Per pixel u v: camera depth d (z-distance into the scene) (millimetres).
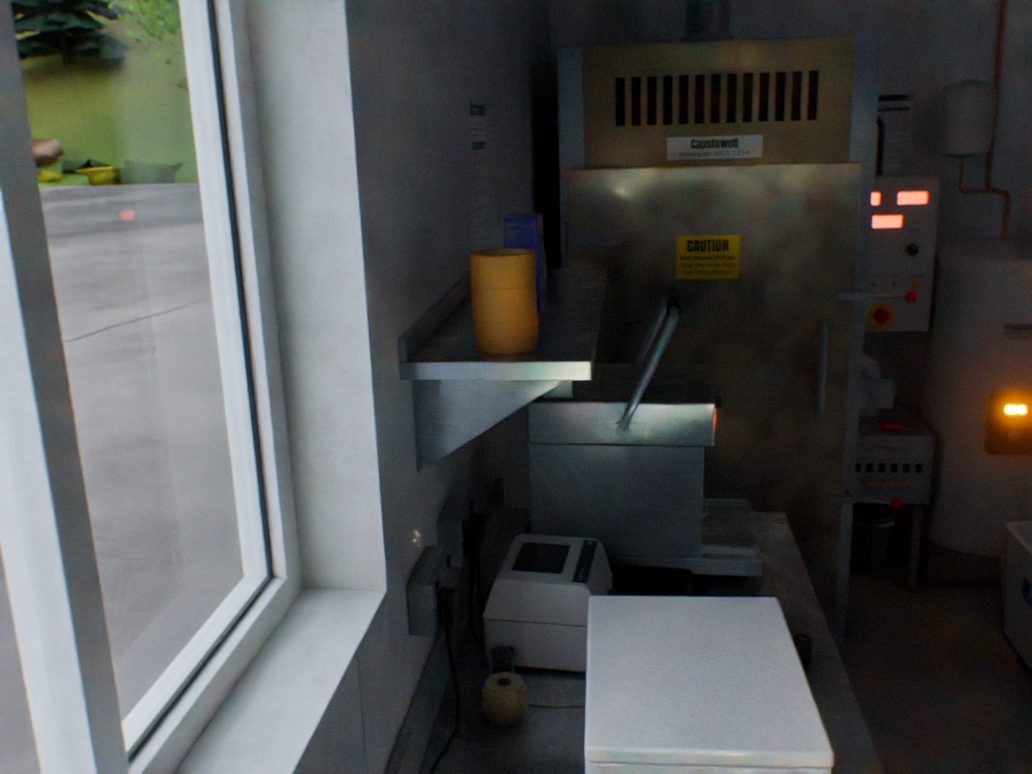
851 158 3136
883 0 3872
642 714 1274
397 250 1434
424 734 1517
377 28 1322
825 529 3407
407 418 1497
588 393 2018
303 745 1033
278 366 1289
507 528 2341
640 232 3213
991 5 3834
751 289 3221
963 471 3847
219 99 1157
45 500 793
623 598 1577
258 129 1220
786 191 3127
